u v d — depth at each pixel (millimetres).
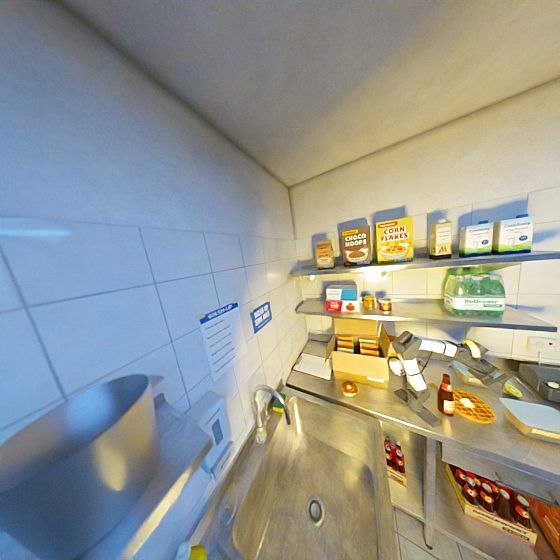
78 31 351
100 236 361
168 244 489
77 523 204
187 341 524
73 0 329
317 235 1352
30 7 299
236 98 573
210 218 637
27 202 286
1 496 167
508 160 794
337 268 1112
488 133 807
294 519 681
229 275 707
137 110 440
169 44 413
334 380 1056
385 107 705
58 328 305
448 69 581
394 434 1225
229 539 505
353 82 577
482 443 642
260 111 637
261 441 757
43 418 261
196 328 554
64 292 313
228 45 431
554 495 553
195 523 510
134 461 252
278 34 424
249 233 859
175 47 420
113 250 379
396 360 1036
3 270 261
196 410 498
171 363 477
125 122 415
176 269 506
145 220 442
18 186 279
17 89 283
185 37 405
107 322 363
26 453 237
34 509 181
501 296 757
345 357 997
